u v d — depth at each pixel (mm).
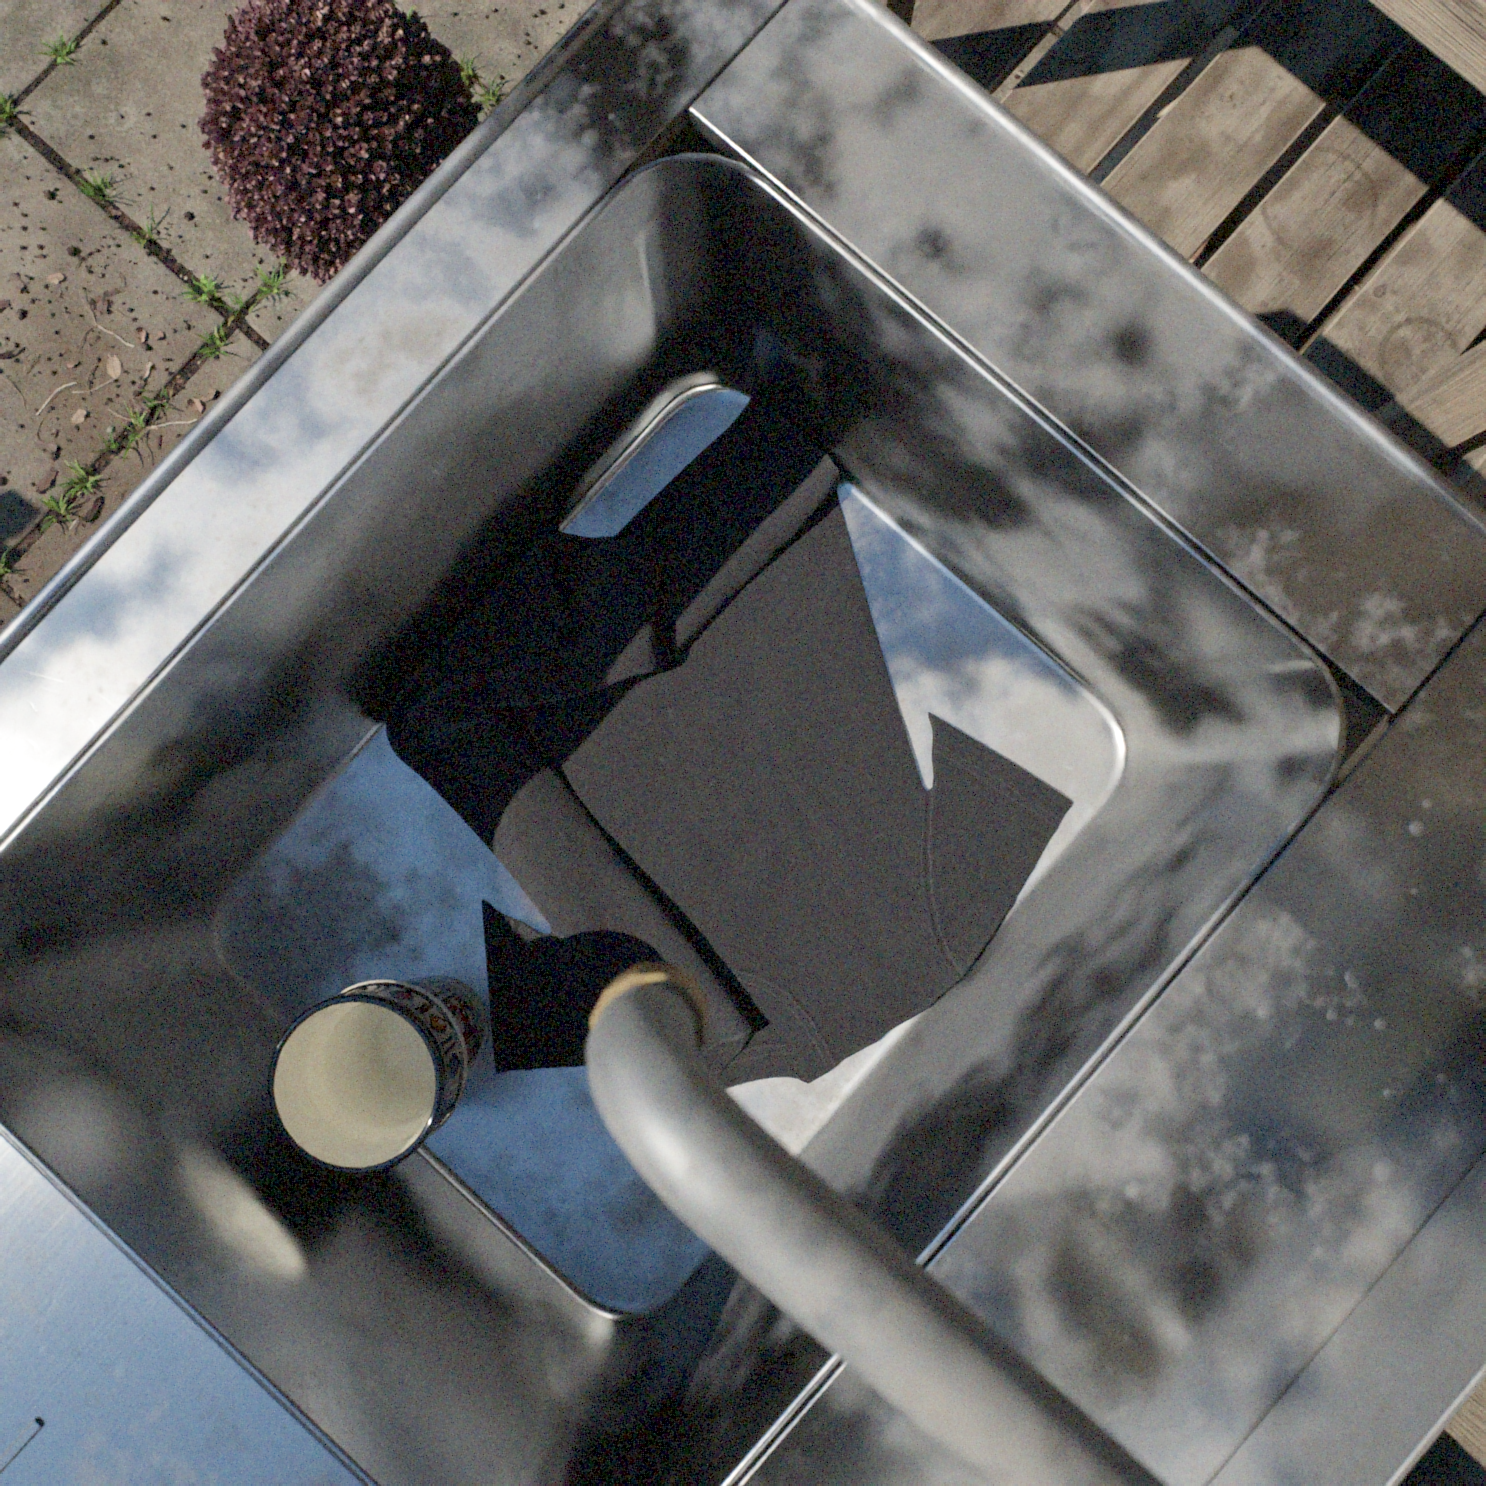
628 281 483
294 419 421
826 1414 393
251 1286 425
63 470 1322
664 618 599
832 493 614
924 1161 454
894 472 562
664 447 619
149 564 417
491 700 578
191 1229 427
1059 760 605
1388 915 404
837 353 498
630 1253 588
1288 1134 399
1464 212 1023
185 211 1345
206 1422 396
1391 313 1016
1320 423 418
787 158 427
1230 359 420
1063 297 422
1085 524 457
